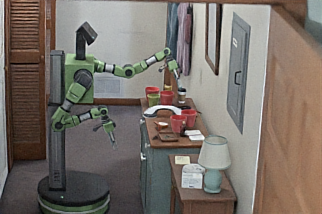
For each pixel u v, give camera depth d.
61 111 3.965
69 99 3.973
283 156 1.642
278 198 1.640
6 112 4.935
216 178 3.258
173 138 3.952
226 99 3.700
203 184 3.372
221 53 3.887
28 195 4.668
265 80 1.956
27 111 5.238
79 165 5.313
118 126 6.322
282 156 1.648
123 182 5.051
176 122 4.044
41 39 5.154
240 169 3.289
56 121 3.958
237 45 3.389
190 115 4.151
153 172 3.884
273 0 1.937
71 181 4.437
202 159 3.233
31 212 4.406
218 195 3.248
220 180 3.275
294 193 1.457
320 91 1.285
